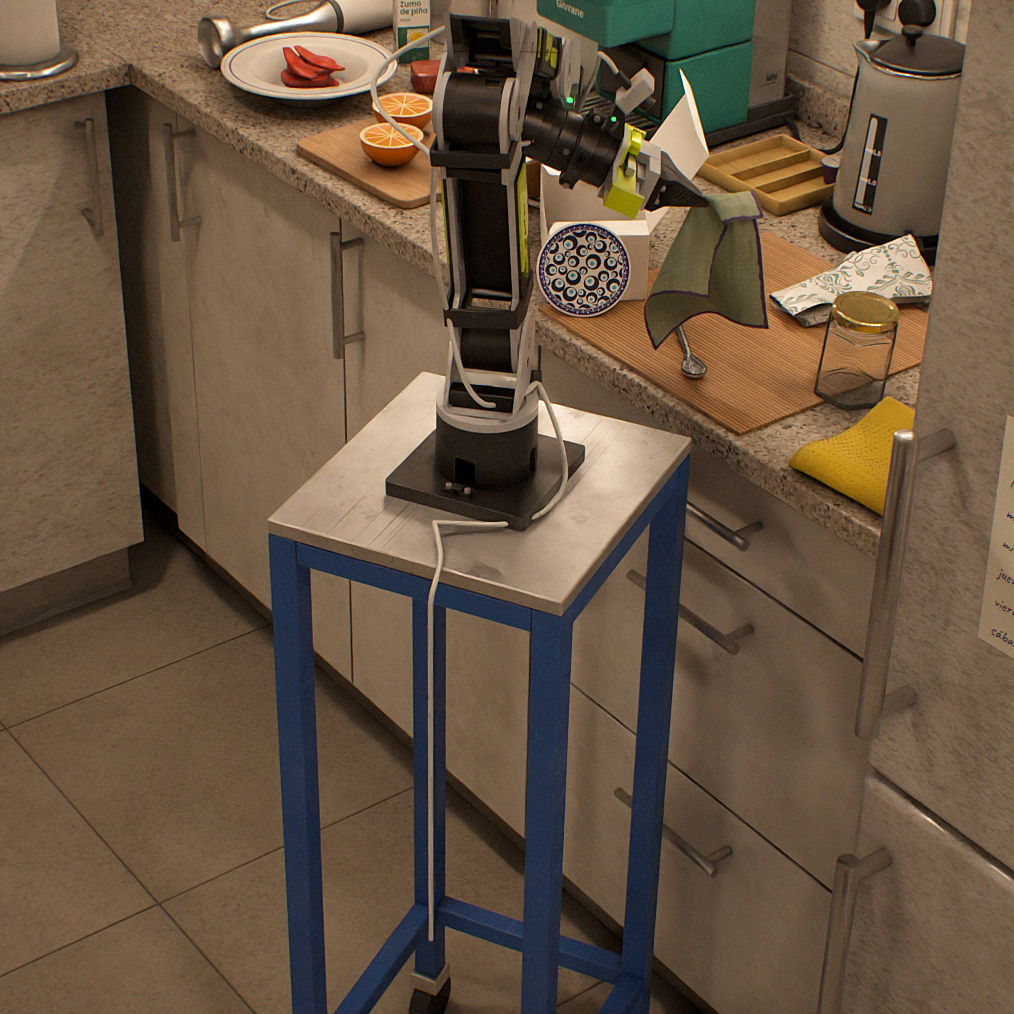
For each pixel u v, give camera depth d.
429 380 2.170
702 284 2.092
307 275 2.752
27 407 3.080
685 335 2.240
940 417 1.751
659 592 2.160
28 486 3.143
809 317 2.267
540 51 1.814
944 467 1.766
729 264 2.100
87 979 2.709
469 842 2.937
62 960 2.736
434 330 2.542
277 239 2.787
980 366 1.696
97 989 2.694
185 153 2.922
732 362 2.208
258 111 2.751
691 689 2.344
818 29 2.697
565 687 1.917
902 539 1.758
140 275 3.216
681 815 2.441
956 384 1.724
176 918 2.803
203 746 3.100
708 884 2.441
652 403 2.166
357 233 2.616
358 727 3.142
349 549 1.925
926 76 2.318
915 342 2.252
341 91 2.709
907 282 2.317
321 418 2.846
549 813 1.980
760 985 2.420
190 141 2.899
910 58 2.334
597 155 2.024
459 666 2.755
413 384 2.163
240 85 2.717
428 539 1.927
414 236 2.452
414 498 1.975
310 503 1.973
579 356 2.244
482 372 2.485
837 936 1.995
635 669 2.422
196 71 2.862
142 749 3.091
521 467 1.972
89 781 3.030
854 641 2.090
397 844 2.931
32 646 3.294
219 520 3.217
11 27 2.804
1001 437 1.702
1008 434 1.694
